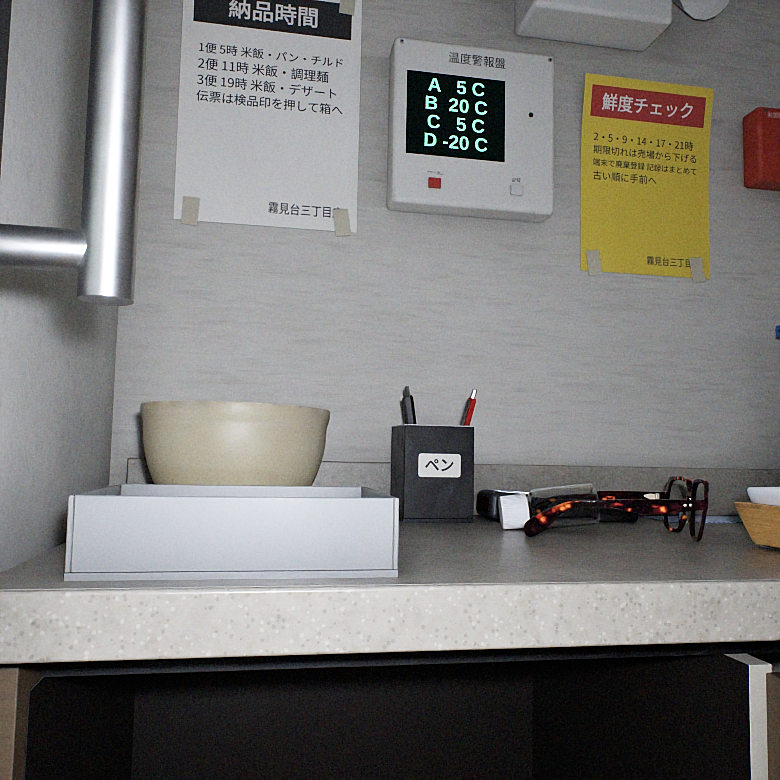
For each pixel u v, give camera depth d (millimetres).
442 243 876
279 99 852
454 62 853
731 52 970
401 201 832
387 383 851
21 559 499
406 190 831
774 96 977
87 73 632
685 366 923
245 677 785
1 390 449
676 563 489
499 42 910
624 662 637
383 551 412
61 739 470
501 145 856
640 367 912
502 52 866
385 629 382
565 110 919
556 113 917
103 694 600
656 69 948
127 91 291
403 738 811
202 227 825
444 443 753
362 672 808
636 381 909
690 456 915
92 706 560
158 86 828
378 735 806
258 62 850
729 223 950
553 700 783
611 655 490
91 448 697
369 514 412
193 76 835
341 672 804
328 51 867
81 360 646
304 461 590
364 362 848
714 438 923
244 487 529
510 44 912
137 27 295
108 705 623
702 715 525
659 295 924
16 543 487
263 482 567
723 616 418
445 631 387
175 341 810
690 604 414
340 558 407
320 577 405
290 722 790
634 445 902
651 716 591
